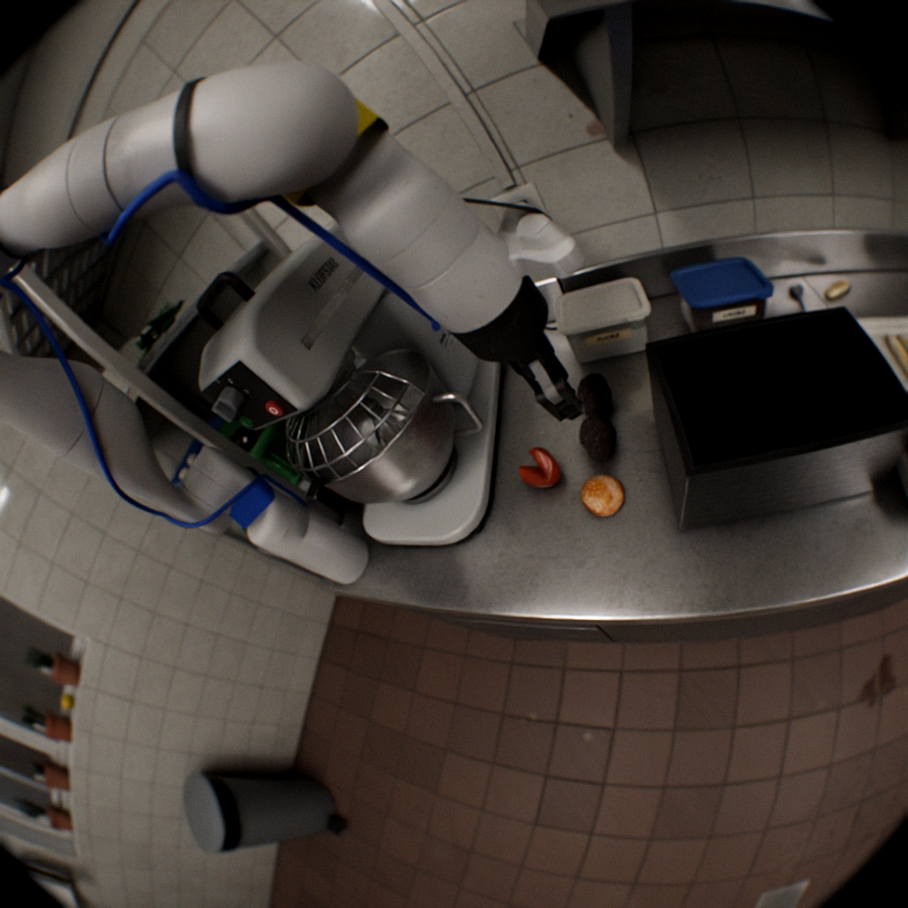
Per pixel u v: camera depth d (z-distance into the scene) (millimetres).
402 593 514
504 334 229
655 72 228
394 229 155
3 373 109
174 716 896
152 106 63
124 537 937
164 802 658
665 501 380
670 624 479
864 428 213
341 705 1381
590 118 335
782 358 296
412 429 402
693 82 214
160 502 308
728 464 238
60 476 741
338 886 735
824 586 210
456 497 519
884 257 220
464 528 486
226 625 1232
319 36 247
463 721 1099
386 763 1111
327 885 746
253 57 262
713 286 404
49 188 57
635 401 478
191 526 351
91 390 200
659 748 716
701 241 442
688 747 666
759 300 377
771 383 332
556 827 694
